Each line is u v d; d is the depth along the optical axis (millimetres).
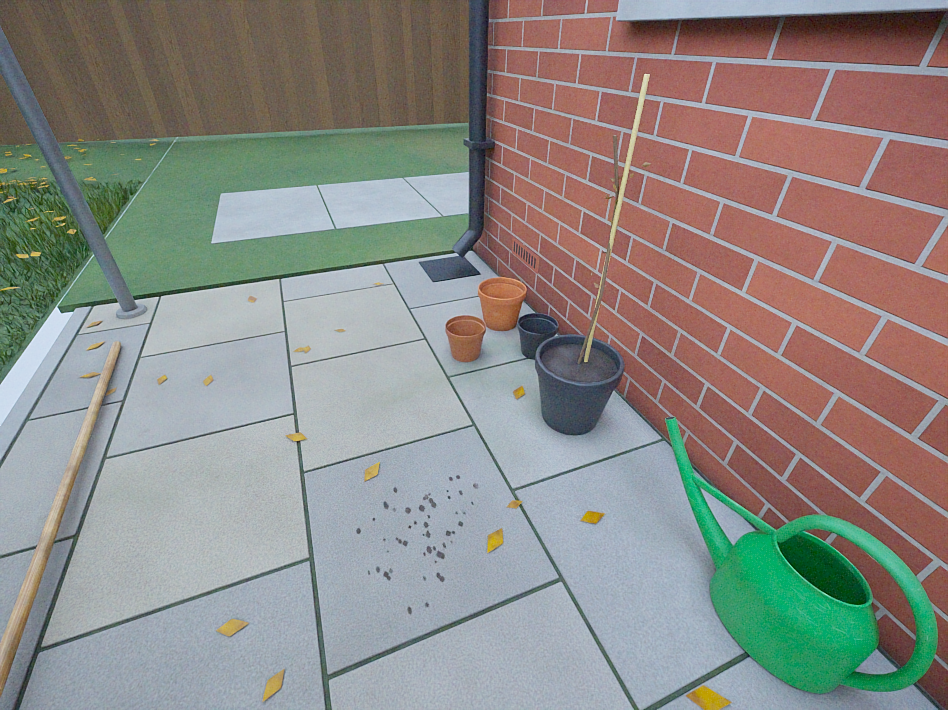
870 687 654
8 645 720
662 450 1138
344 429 1185
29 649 757
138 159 3399
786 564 682
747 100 789
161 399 1273
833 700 711
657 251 1063
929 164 586
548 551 914
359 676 729
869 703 708
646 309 1140
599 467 1091
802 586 664
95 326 1584
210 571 869
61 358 1432
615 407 1269
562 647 767
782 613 681
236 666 739
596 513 982
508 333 1578
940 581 672
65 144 3931
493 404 1273
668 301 1064
